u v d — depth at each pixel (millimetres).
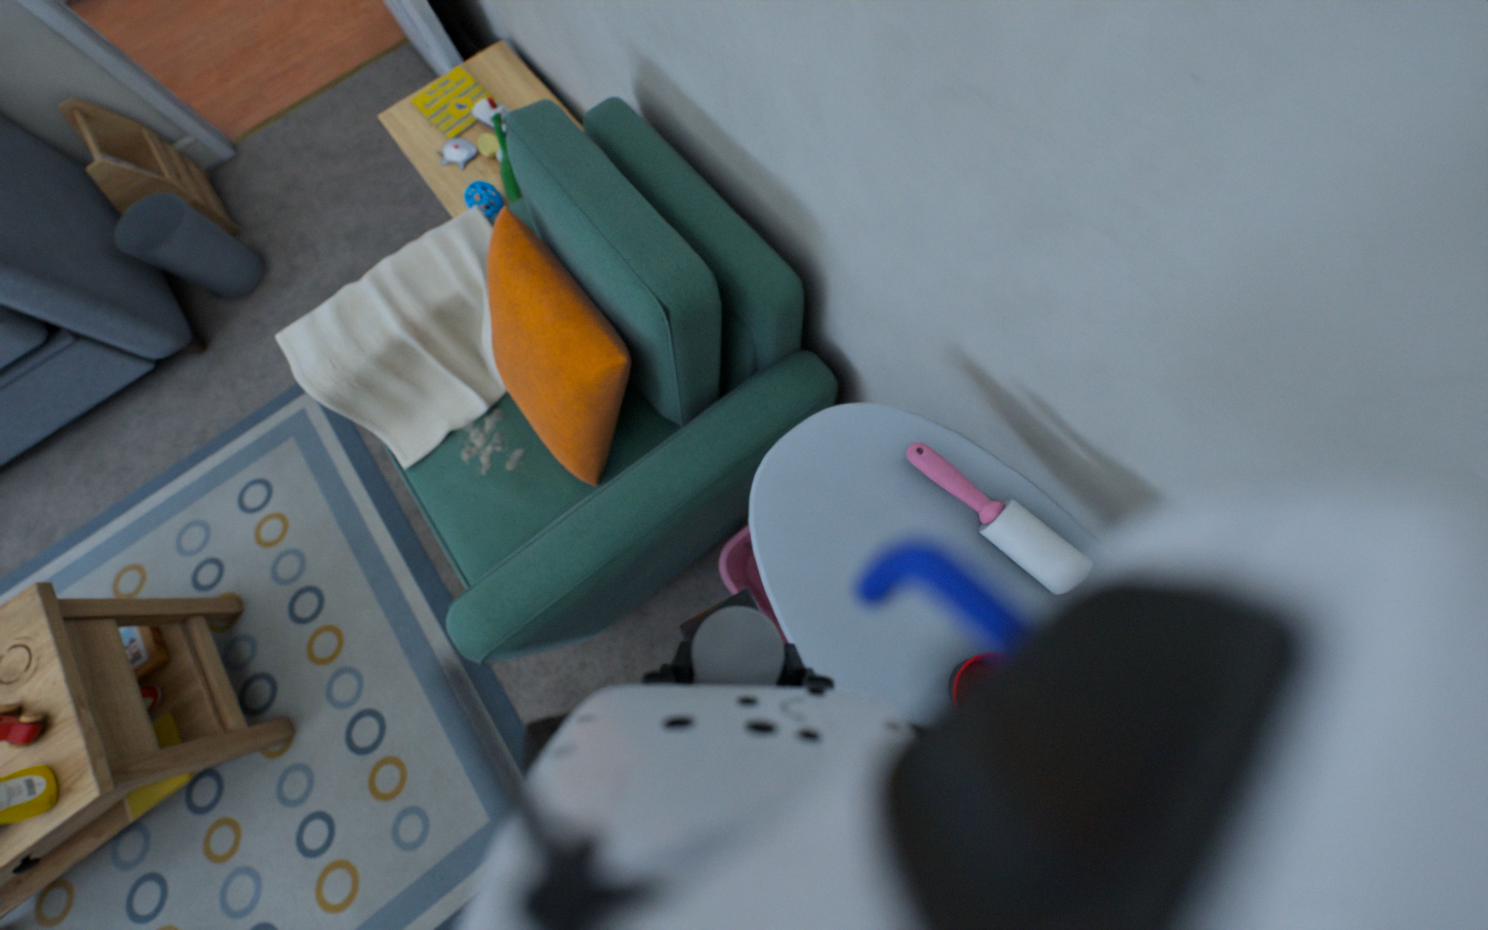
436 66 1929
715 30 641
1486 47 211
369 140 2034
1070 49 334
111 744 1075
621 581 991
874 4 432
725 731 117
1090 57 328
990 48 376
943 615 546
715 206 841
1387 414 319
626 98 1037
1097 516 633
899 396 878
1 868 963
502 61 1444
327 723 1416
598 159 773
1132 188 357
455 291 1043
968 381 677
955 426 784
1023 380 584
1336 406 340
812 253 806
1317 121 264
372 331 1019
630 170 890
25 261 1340
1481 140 226
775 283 793
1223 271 344
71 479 1710
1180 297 378
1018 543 517
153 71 2258
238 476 1653
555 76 1355
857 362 932
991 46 375
